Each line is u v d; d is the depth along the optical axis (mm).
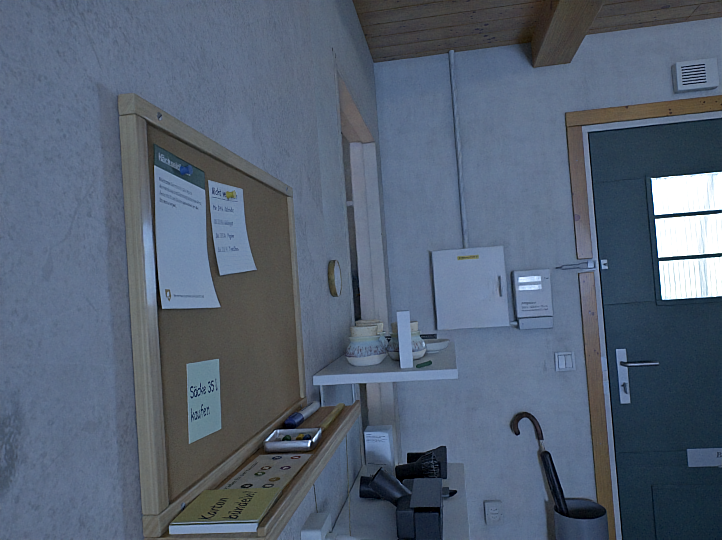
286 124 990
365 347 1100
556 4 1901
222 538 446
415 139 2512
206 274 584
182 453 512
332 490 1126
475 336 2455
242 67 783
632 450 2352
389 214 2523
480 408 2446
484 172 2463
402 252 2511
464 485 1275
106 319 430
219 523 457
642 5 2173
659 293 2341
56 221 383
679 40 2352
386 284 2370
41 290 364
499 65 2462
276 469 605
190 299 538
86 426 398
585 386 2381
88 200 420
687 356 2327
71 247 397
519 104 2446
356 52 1991
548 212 2419
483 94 2470
